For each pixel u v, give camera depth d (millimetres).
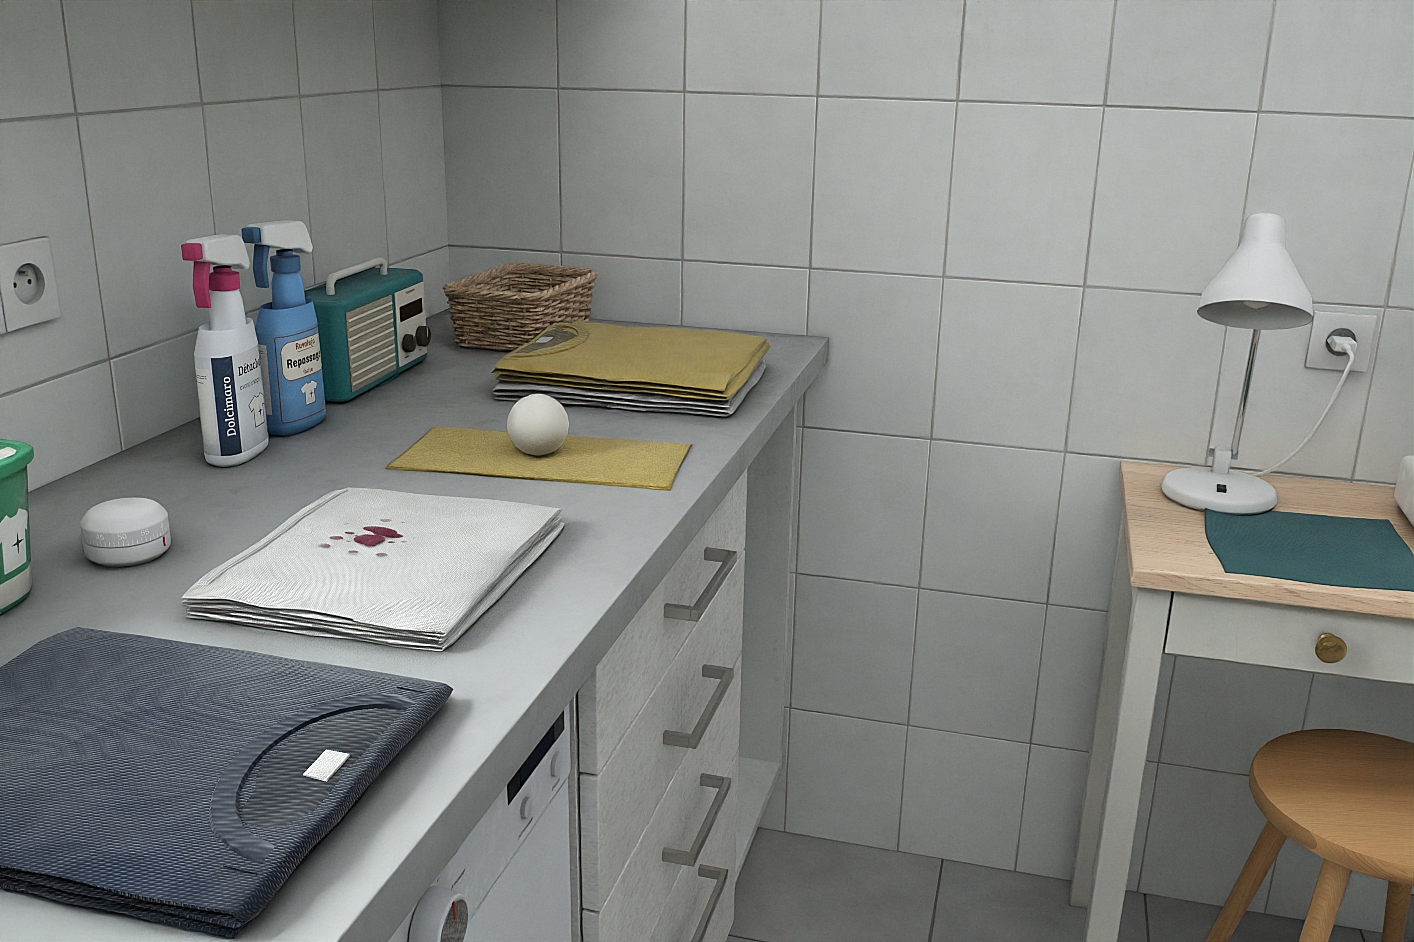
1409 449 1761
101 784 720
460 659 922
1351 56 1629
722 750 1602
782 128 1852
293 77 1589
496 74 1940
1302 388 1774
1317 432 1787
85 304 1283
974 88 1764
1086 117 1737
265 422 1355
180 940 632
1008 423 1901
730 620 1568
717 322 1972
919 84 1782
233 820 690
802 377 1737
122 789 717
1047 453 1900
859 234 1871
